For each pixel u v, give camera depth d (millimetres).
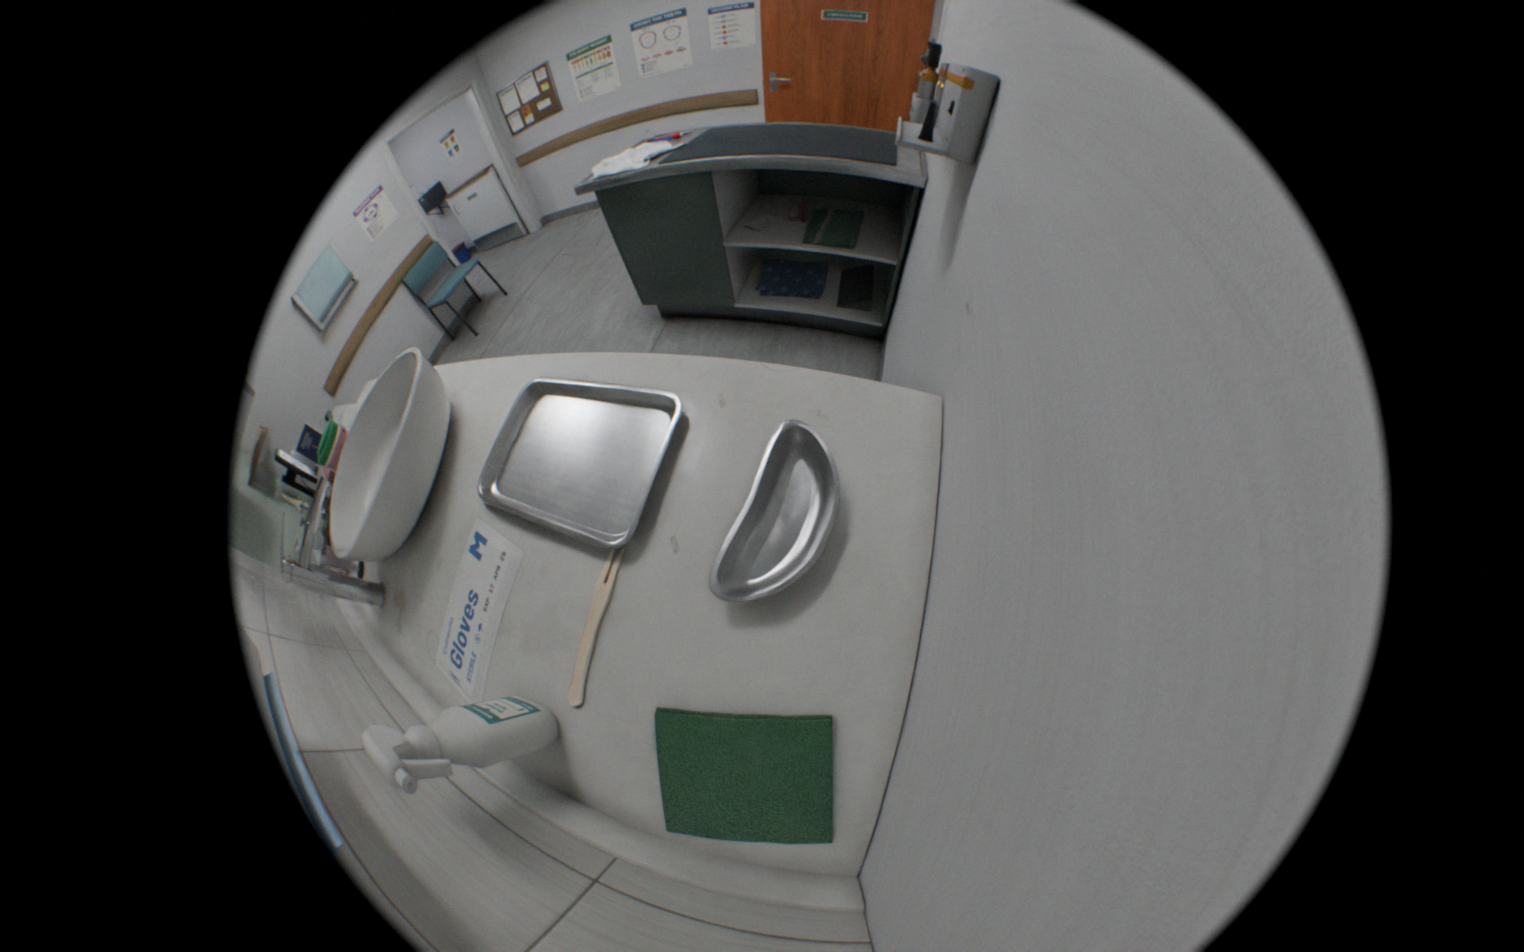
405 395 379
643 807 289
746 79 1021
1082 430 147
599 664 333
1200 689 54
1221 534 59
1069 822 83
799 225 1130
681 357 437
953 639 270
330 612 212
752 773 296
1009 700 166
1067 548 150
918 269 759
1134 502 106
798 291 1392
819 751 304
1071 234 136
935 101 311
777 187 1187
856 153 722
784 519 377
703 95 1119
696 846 278
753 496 352
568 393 421
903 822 237
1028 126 140
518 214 1873
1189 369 71
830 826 280
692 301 1424
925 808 212
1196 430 71
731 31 587
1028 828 104
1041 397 191
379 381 305
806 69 888
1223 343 51
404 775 82
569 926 99
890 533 376
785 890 233
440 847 86
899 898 173
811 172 1089
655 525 375
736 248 1234
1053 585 156
